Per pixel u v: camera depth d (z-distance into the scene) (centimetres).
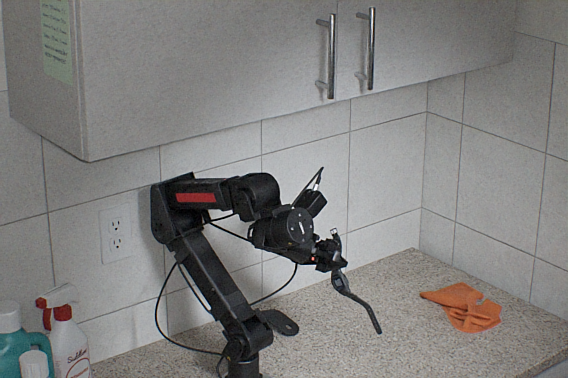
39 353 156.1
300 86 177.0
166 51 157.5
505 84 223.3
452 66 200.4
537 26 212.0
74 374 183.4
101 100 152.8
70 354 181.4
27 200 184.0
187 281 194.4
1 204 180.8
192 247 193.3
